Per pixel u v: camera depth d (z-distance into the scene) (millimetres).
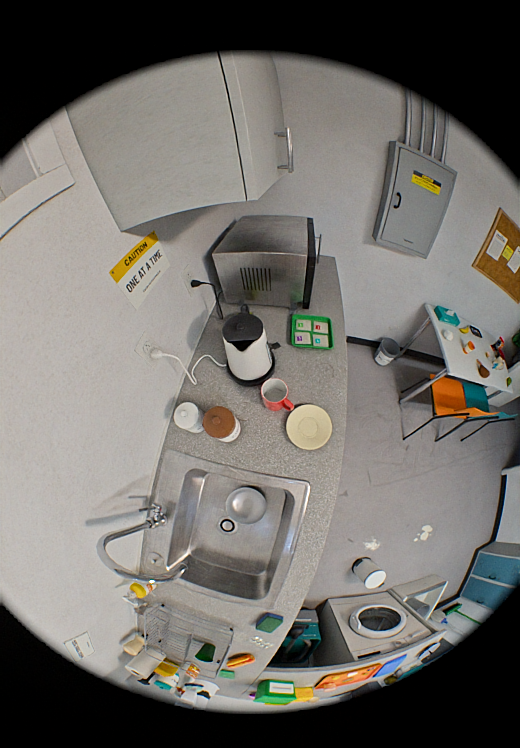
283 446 592
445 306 940
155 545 468
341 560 968
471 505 803
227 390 695
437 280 804
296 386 672
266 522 626
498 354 675
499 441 948
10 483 113
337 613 570
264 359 603
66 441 268
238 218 894
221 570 523
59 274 196
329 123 230
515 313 463
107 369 379
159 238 427
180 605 344
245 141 126
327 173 518
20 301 135
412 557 799
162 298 531
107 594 227
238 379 690
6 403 134
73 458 282
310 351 724
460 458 1079
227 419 523
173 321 619
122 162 130
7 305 111
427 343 1373
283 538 489
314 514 487
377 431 1381
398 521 1015
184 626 272
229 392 691
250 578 494
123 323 404
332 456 557
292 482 537
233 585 434
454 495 942
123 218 259
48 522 170
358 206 639
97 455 355
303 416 616
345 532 1078
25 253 107
